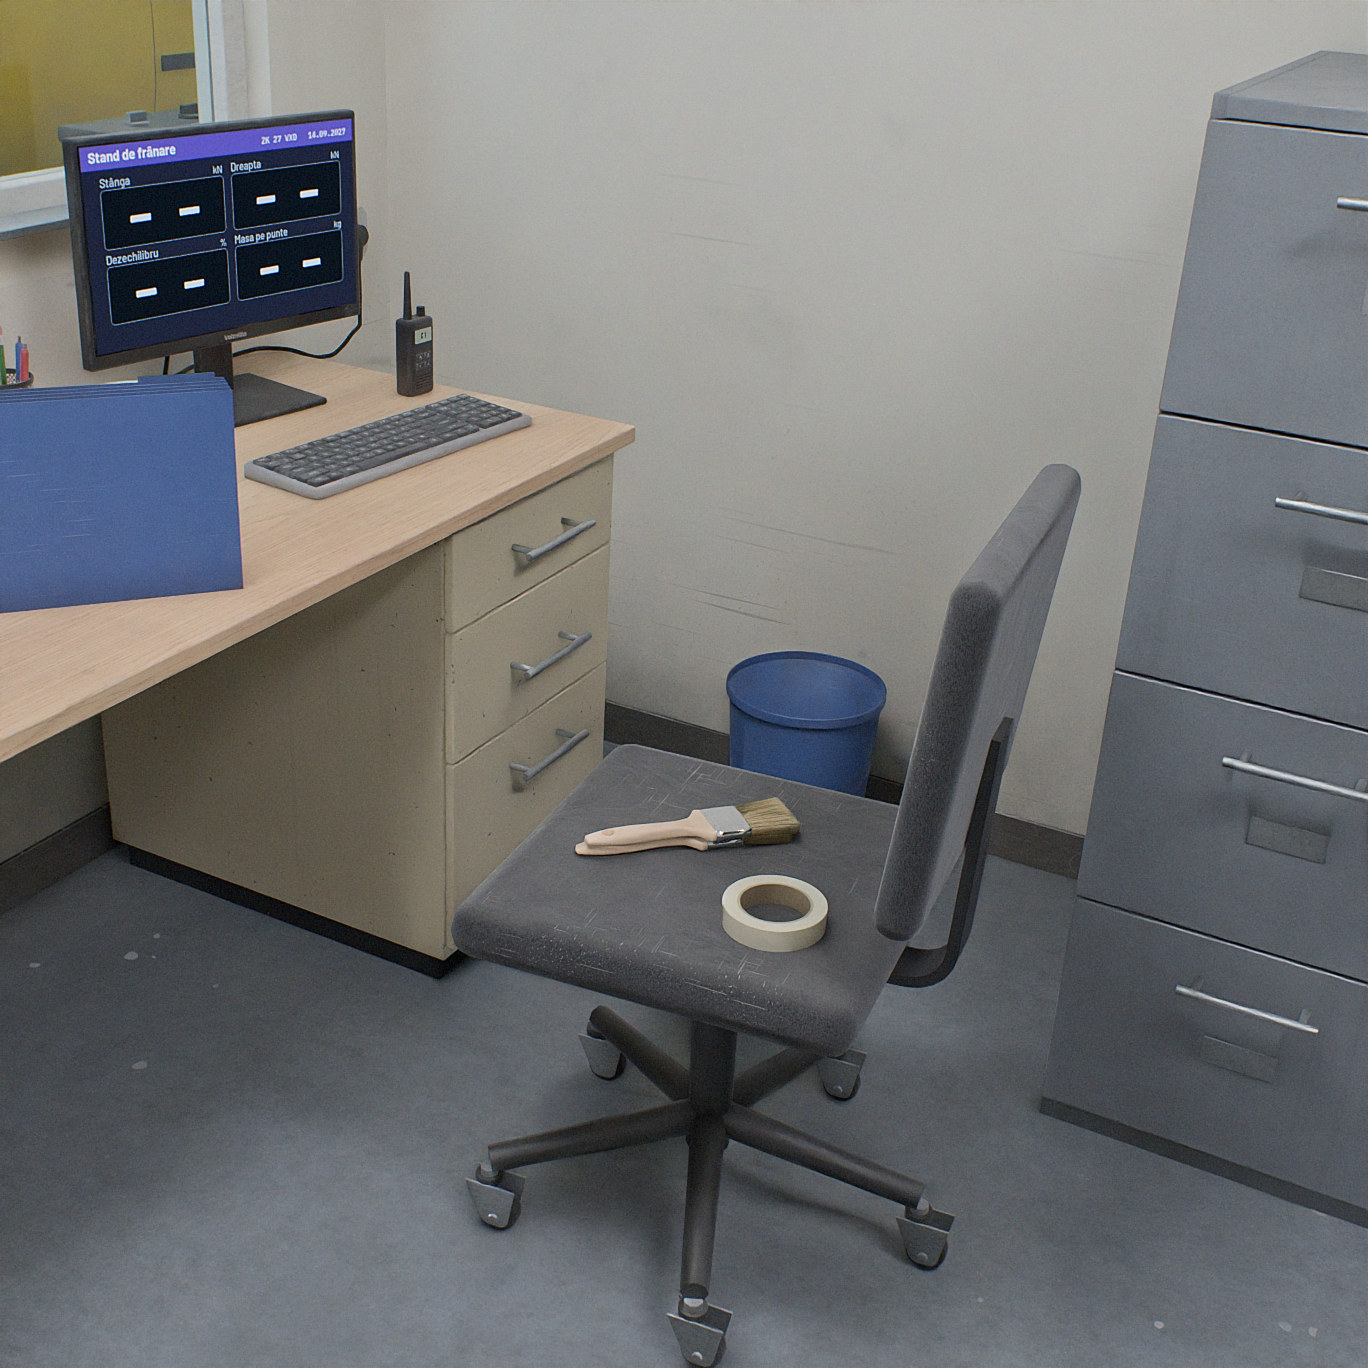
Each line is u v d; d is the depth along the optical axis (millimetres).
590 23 2840
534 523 2477
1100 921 2253
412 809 2507
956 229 2680
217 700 2614
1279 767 2068
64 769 2773
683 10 2759
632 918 1919
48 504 1877
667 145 2853
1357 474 1910
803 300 2838
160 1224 2149
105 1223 2146
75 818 2822
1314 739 2037
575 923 1905
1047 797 2951
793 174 2770
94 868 2856
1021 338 2693
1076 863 2962
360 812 2558
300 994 2580
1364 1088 2164
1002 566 1633
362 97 3013
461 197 3070
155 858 2834
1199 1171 2332
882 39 2630
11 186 2468
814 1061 2333
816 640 3053
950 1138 2366
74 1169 2228
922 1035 2567
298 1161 2261
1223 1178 2322
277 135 2498
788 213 2797
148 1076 2397
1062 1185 2294
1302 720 2035
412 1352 1990
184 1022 2507
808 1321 2061
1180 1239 2215
